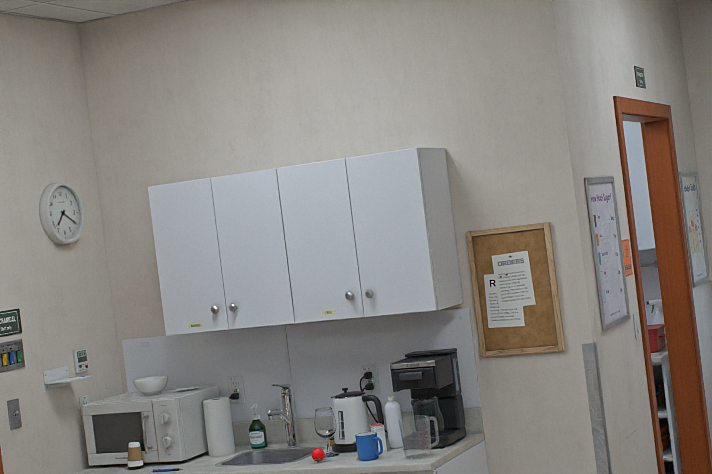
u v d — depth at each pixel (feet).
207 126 19.367
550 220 17.441
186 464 18.295
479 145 17.766
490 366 17.871
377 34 18.253
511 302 17.656
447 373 17.374
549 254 17.396
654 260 25.844
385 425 18.452
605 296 18.084
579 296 17.343
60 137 19.451
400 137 18.201
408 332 18.279
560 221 17.389
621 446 18.054
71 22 19.907
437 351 17.637
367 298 17.410
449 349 17.710
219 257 18.241
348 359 18.655
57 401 18.734
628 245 19.633
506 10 17.523
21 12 18.722
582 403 17.403
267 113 18.975
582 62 18.381
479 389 17.949
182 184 18.408
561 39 17.511
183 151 19.546
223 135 19.272
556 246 17.428
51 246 18.987
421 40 18.008
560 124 17.321
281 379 19.084
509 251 17.634
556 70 17.304
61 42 19.721
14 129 18.523
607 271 18.329
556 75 17.307
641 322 19.799
